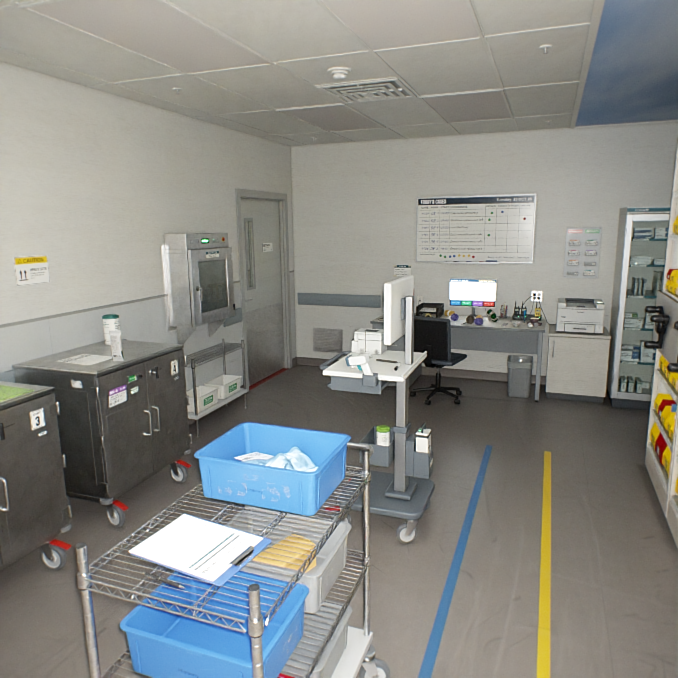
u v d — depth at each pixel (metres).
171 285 4.738
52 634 2.507
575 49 3.133
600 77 3.754
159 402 3.645
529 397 5.827
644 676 2.237
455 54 3.199
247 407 5.615
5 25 2.658
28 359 3.514
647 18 2.673
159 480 4.020
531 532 3.286
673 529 3.170
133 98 4.192
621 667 2.283
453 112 4.835
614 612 2.605
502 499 3.683
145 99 4.230
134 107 4.265
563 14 2.603
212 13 2.539
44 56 3.144
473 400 5.751
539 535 3.254
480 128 5.702
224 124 5.306
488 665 2.302
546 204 5.922
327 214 6.800
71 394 3.213
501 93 4.148
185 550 1.525
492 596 2.727
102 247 4.042
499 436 4.772
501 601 2.690
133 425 3.424
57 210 3.656
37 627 2.553
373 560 3.031
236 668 1.403
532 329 5.509
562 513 3.497
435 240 6.388
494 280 6.047
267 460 1.960
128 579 2.893
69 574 2.941
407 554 3.082
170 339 4.835
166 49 3.027
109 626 2.553
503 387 6.193
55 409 2.866
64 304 3.753
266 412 5.458
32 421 2.742
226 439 1.970
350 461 4.303
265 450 2.074
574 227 5.870
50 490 2.867
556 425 5.014
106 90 3.938
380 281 6.725
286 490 1.708
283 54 3.160
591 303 5.782
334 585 2.825
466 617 2.584
